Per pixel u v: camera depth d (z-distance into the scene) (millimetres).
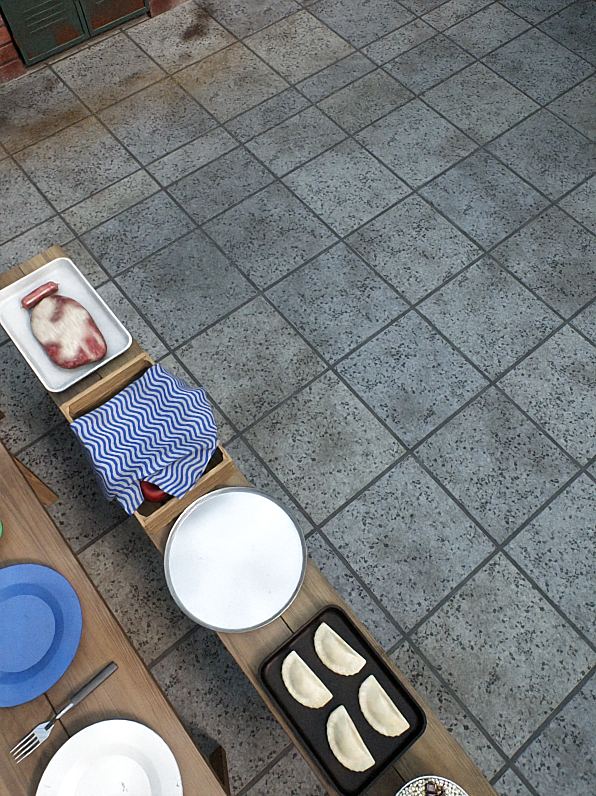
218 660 1619
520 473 1859
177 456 1268
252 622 1242
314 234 2253
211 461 1385
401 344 2052
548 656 1635
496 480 1848
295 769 1514
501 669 1619
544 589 1710
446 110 2550
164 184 2346
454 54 2705
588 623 1673
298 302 2119
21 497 1058
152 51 2685
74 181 2348
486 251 2231
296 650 1222
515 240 2252
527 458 1880
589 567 1739
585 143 2474
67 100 2543
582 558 1750
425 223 2281
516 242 2248
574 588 1713
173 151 2427
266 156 2418
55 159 2396
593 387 1991
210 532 1321
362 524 1784
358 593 1698
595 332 2083
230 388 1971
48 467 1846
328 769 1130
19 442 1879
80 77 2607
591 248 2241
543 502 1820
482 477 1851
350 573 1721
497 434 1913
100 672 932
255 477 1841
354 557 1742
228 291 2135
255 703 1575
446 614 1677
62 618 959
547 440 1907
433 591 1703
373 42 2737
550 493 1832
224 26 2770
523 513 1805
